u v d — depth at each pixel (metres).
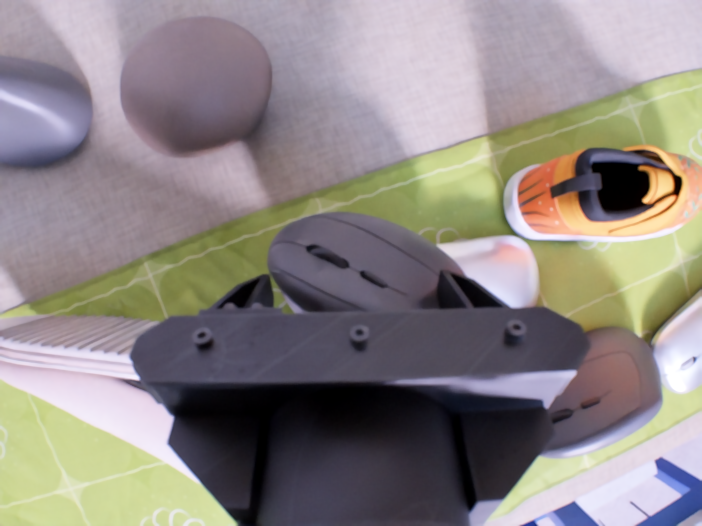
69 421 0.251
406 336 0.093
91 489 0.254
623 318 0.264
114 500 0.255
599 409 0.205
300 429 0.097
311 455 0.090
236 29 0.204
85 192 0.249
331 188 0.254
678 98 0.261
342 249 0.168
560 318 0.095
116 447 0.254
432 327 0.094
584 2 0.257
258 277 0.163
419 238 0.197
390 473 0.084
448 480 0.090
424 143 0.256
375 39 0.253
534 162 0.258
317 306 0.150
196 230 0.252
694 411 0.270
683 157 0.225
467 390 0.104
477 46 0.256
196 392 0.104
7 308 0.249
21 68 0.206
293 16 0.250
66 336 0.194
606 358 0.229
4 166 0.245
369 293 0.155
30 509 0.253
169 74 0.192
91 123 0.247
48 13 0.243
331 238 0.171
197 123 0.203
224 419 0.112
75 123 0.231
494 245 0.238
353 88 0.253
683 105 0.261
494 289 0.233
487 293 0.147
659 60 0.261
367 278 0.160
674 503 0.450
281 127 0.252
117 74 0.247
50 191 0.248
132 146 0.249
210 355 0.090
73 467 0.253
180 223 0.252
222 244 0.252
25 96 0.202
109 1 0.245
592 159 0.185
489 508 0.096
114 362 0.177
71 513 0.254
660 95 0.260
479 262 0.233
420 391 0.104
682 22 0.261
